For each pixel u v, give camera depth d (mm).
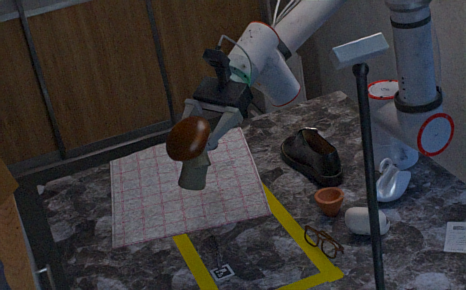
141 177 2359
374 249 1464
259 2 4229
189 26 4149
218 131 1650
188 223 2109
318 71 3854
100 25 3946
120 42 4017
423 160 2217
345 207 2073
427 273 1798
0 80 3910
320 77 3777
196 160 1642
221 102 1688
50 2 3818
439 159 2967
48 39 3882
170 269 1952
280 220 2065
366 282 1802
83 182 2392
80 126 4119
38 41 3869
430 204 2029
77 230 2167
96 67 4024
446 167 2934
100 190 2336
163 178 2334
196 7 4121
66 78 3991
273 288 1832
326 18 1943
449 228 1924
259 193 2186
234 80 1715
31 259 2110
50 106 4013
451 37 2637
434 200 2042
